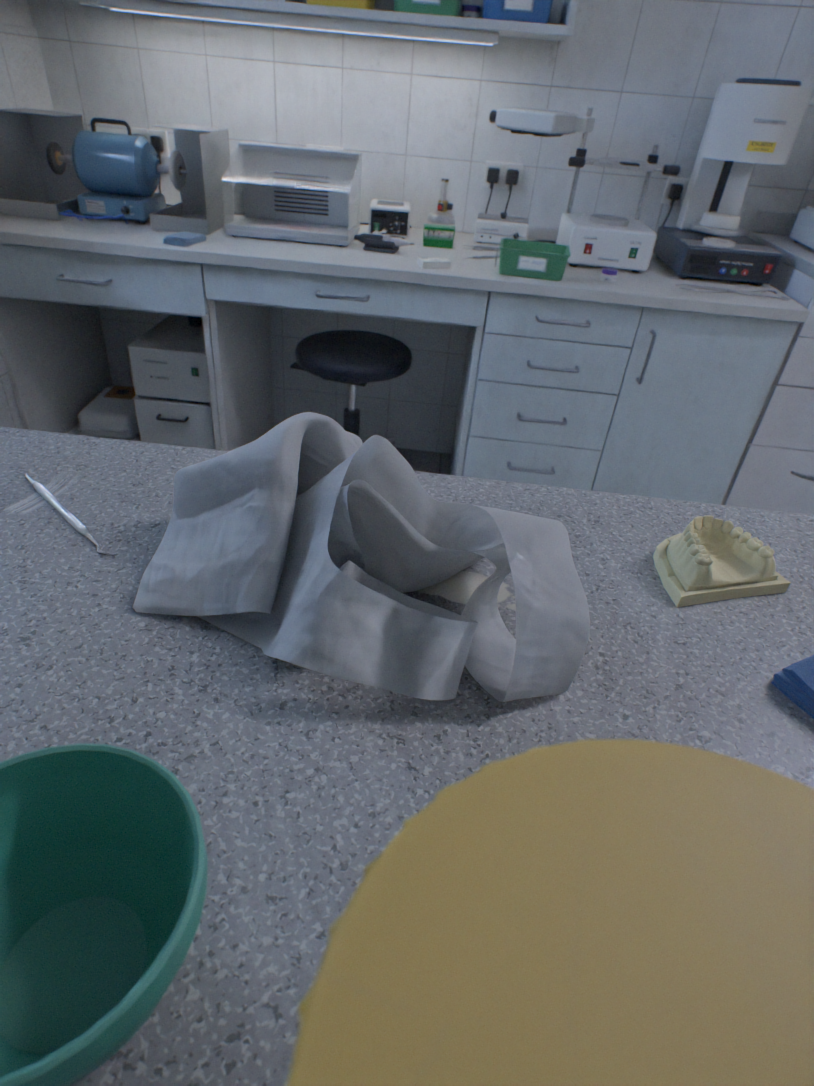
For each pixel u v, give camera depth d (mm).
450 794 138
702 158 1785
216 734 328
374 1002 106
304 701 349
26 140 1848
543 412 1794
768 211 1941
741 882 127
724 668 393
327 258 1639
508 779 142
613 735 345
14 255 1681
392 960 111
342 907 264
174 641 379
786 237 1943
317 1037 101
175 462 548
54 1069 166
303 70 1868
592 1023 106
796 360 1687
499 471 1913
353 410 2076
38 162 1909
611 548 490
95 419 2136
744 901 124
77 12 1845
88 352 2291
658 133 1876
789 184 1919
